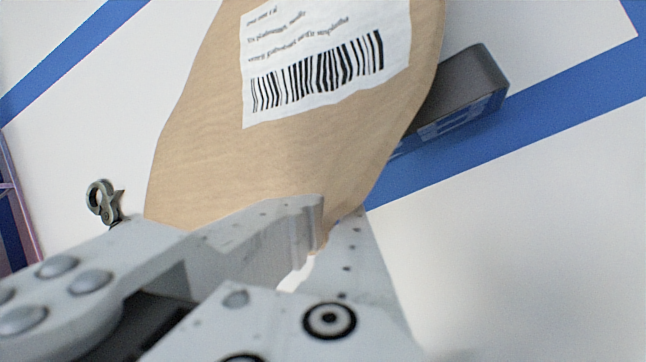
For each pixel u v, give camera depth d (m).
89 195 0.278
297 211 0.110
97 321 0.056
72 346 0.054
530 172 0.171
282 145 0.147
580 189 0.163
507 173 0.174
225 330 0.053
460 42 0.181
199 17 0.241
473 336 0.182
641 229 0.156
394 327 0.055
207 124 0.168
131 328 0.061
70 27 0.290
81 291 0.057
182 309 0.065
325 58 0.141
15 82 0.319
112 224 0.263
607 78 0.158
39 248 0.309
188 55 0.246
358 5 0.133
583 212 0.163
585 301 0.164
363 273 0.077
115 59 0.272
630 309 0.158
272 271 0.105
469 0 0.178
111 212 0.266
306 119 0.144
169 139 0.185
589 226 0.163
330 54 0.140
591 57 0.160
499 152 0.175
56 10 0.296
